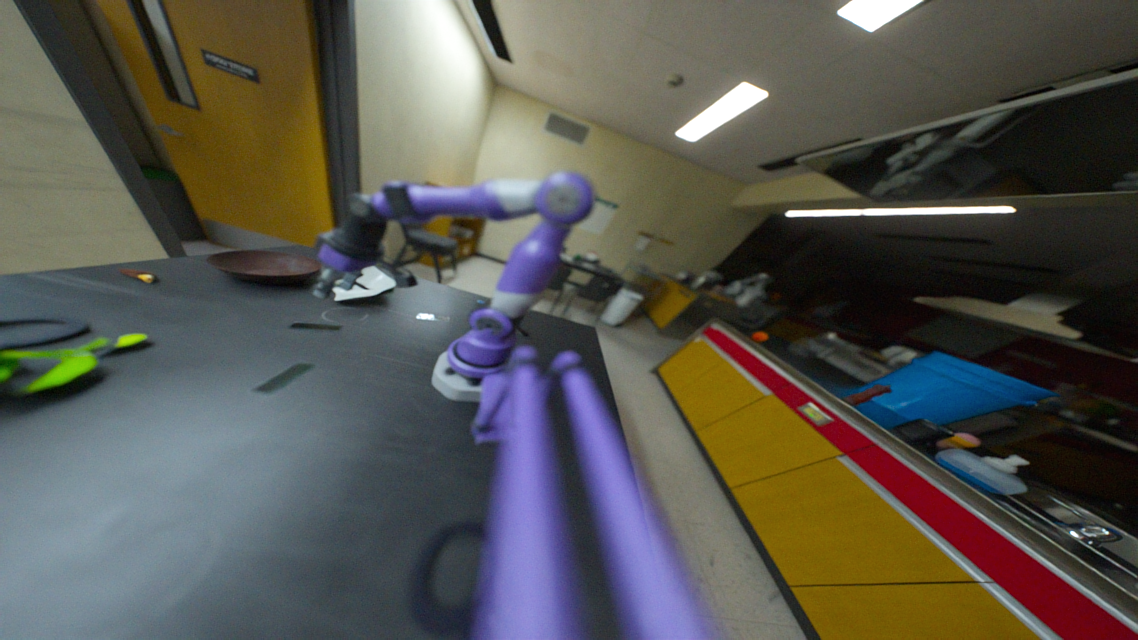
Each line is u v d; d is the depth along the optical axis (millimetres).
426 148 2173
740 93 1681
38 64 627
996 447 2227
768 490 1081
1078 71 957
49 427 236
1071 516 772
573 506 318
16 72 609
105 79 1436
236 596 185
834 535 857
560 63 2018
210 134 1473
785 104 1635
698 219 3545
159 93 1358
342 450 294
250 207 1746
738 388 1421
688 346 1961
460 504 282
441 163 2495
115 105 1501
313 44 1230
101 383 280
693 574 911
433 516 264
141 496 215
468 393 400
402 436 331
